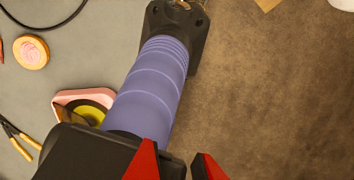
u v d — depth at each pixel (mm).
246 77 1360
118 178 107
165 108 157
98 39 618
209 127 1588
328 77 1194
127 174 91
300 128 1391
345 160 1377
